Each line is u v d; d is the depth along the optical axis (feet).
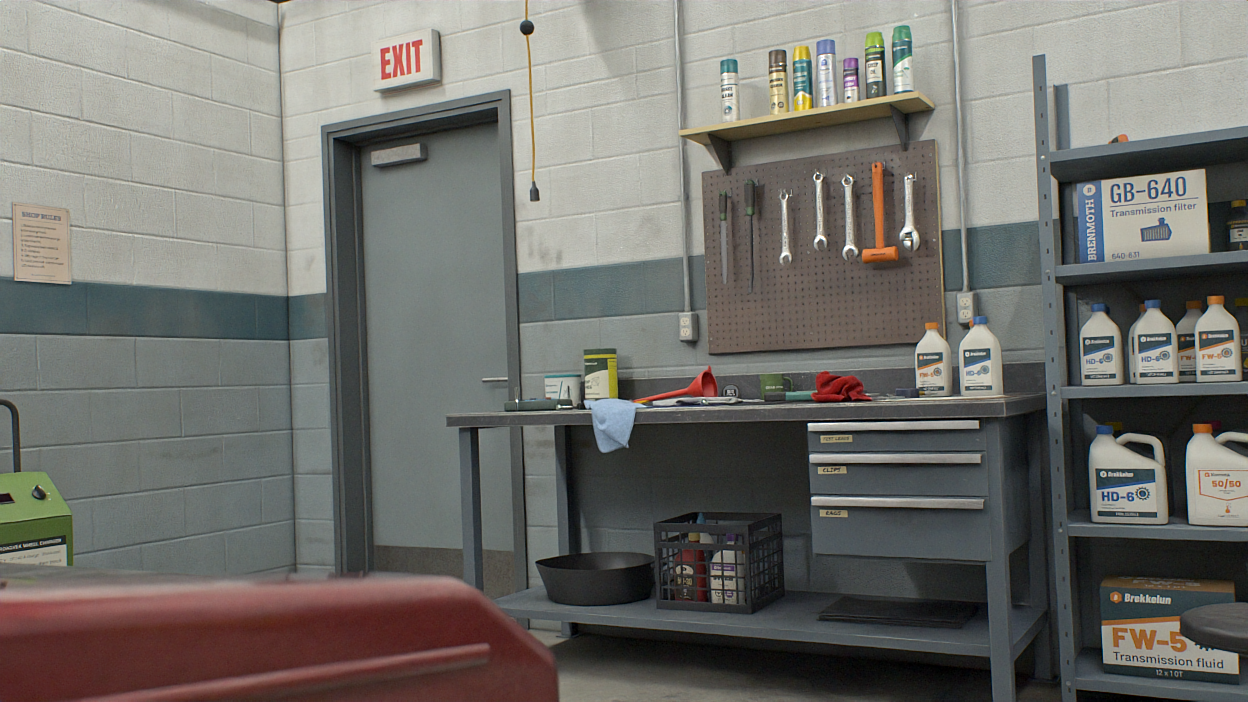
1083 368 10.476
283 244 16.927
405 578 3.481
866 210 12.512
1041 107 10.436
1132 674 10.304
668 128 13.814
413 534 16.429
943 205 12.178
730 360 13.403
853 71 12.246
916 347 12.322
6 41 13.349
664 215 13.839
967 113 12.058
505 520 15.627
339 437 16.437
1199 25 10.990
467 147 15.957
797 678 11.862
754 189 13.019
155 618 2.614
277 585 3.015
